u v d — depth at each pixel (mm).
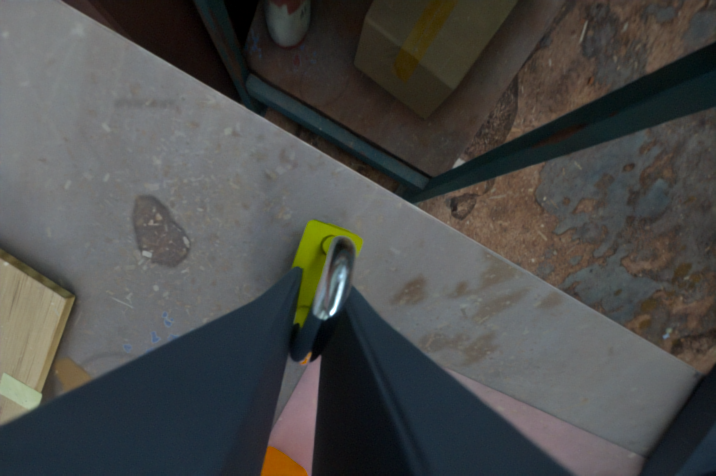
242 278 127
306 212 113
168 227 122
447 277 115
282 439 159
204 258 125
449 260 113
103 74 104
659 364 118
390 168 630
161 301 136
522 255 822
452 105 567
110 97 107
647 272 797
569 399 128
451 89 464
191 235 122
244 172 110
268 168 109
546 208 771
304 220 114
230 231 120
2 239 135
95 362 156
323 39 554
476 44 435
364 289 122
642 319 845
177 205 118
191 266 128
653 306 828
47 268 137
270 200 113
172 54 455
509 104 699
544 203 767
